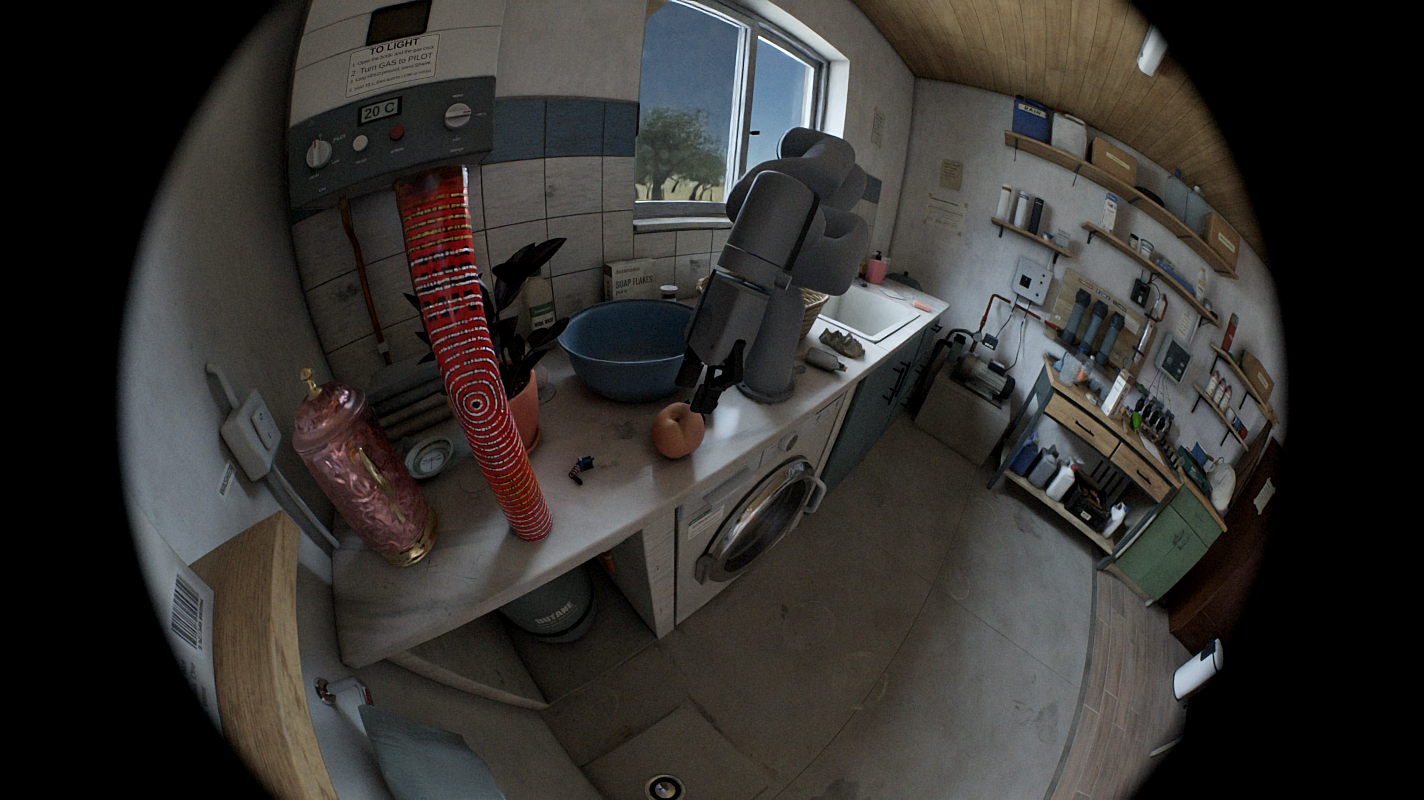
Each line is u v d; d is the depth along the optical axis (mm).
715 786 543
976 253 1623
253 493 125
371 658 181
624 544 670
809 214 336
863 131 1252
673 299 852
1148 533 607
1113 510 921
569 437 521
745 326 374
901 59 1110
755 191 327
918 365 1662
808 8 650
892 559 1248
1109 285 909
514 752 364
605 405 597
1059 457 1484
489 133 338
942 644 884
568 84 501
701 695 814
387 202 391
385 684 201
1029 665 668
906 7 585
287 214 219
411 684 259
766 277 360
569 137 583
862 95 1102
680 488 458
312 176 167
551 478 448
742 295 358
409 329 555
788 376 640
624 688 810
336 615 189
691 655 932
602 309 704
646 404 608
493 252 620
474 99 286
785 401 646
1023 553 1164
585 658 853
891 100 1262
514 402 398
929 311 1359
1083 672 482
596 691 786
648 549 566
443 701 305
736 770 591
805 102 1205
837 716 727
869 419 1248
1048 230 1148
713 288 399
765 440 554
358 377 496
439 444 452
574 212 702
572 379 658
